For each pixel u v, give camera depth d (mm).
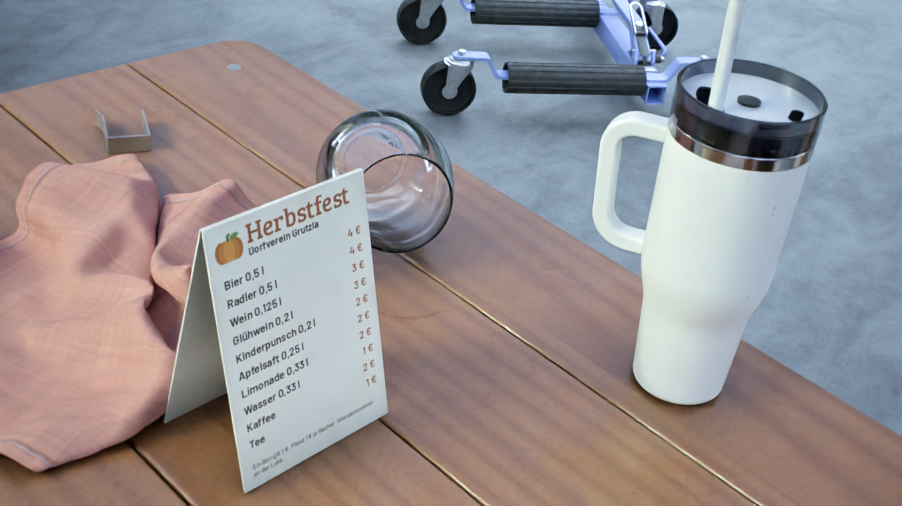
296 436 673
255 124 1007
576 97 2919
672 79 3063
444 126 2723
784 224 683
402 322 800
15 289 783
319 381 676
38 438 658
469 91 2753
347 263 669
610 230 733
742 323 723
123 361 705
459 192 948
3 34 2887
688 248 685
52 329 733
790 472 716
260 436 654
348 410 698
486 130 2728
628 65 2800
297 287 647
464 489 680
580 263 881
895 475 723
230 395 632
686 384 743
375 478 677
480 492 676
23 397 700
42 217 822
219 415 707
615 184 726
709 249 680
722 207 664
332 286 665
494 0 3054
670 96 2978
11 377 709
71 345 726
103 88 1033
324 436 689
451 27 3197
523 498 675
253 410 646
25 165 916
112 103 1012
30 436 659
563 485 687
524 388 756
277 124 1011
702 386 745
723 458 720
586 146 2713
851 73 3213
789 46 3326
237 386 634
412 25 3061
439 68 2699
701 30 3358
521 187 2530
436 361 769
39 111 988
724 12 3490
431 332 794
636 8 3446
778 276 2344
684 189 672
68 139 955
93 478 655
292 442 672
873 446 743
